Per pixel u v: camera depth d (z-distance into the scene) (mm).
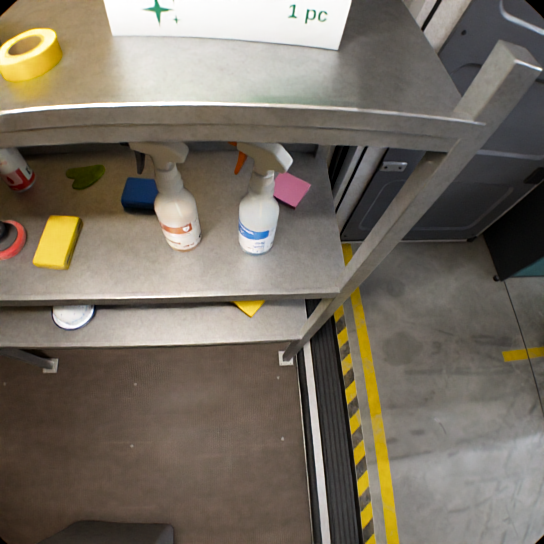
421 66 314
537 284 1681
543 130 978
